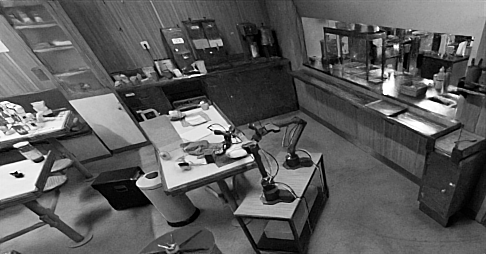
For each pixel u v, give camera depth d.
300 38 3.766
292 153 2.211
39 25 2.793
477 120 2.022
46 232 2.591
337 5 2.772
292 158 2.248
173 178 1.900
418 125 2.307
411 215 2.602
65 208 2.876
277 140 3.989
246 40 4.095
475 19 1.738
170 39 3.434
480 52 1.777
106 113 3.489
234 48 4.194
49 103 3.318
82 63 3.308
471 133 2.107
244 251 2.316
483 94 1.747
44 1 2.711
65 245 2.446
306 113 4.756
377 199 2.814
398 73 3.348
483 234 2.376
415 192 2.885
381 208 2.699
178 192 1.828
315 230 2.487
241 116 4.345
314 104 4.307
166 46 3.700
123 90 3.284
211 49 3.810
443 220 2.424
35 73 2.986
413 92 2.604
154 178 2.301
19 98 3.151
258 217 1.838
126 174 2.669
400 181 3.055
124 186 2.657
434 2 1.898
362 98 2.894
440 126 2.266
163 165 2.049
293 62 4.243
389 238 2.377
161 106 3.626
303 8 3.355
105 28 3.269
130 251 2.361
